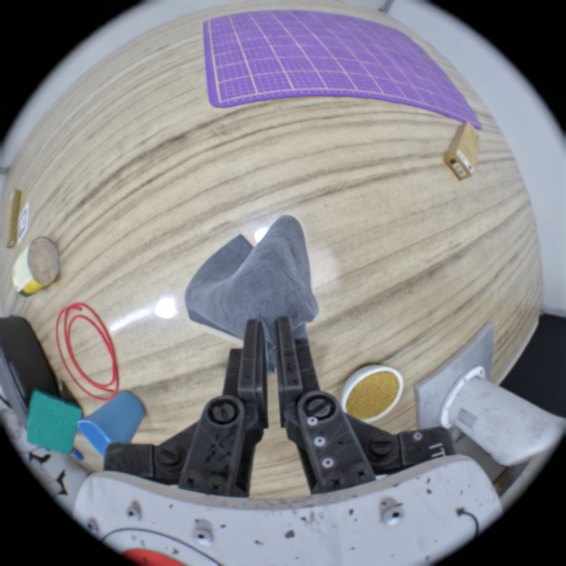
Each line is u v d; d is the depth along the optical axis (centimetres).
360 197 21.9
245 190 20.9
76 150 17.3
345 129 21.1
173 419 22.2
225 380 6.6
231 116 19.9
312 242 21.9
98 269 19.9
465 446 118.3
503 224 24.6
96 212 19.2
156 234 20.4
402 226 22.6
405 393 24.5
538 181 19.1
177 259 20.9
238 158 20.5
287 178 21.1
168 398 21.9
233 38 17.5
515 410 10.7
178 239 20.7
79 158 17.7
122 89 16.9
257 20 16.9
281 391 5.7
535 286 27.8
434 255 23.2
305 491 25.1
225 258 19.9
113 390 21.2
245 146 20.5
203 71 18.5
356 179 21.7
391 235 22.5
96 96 15.9
